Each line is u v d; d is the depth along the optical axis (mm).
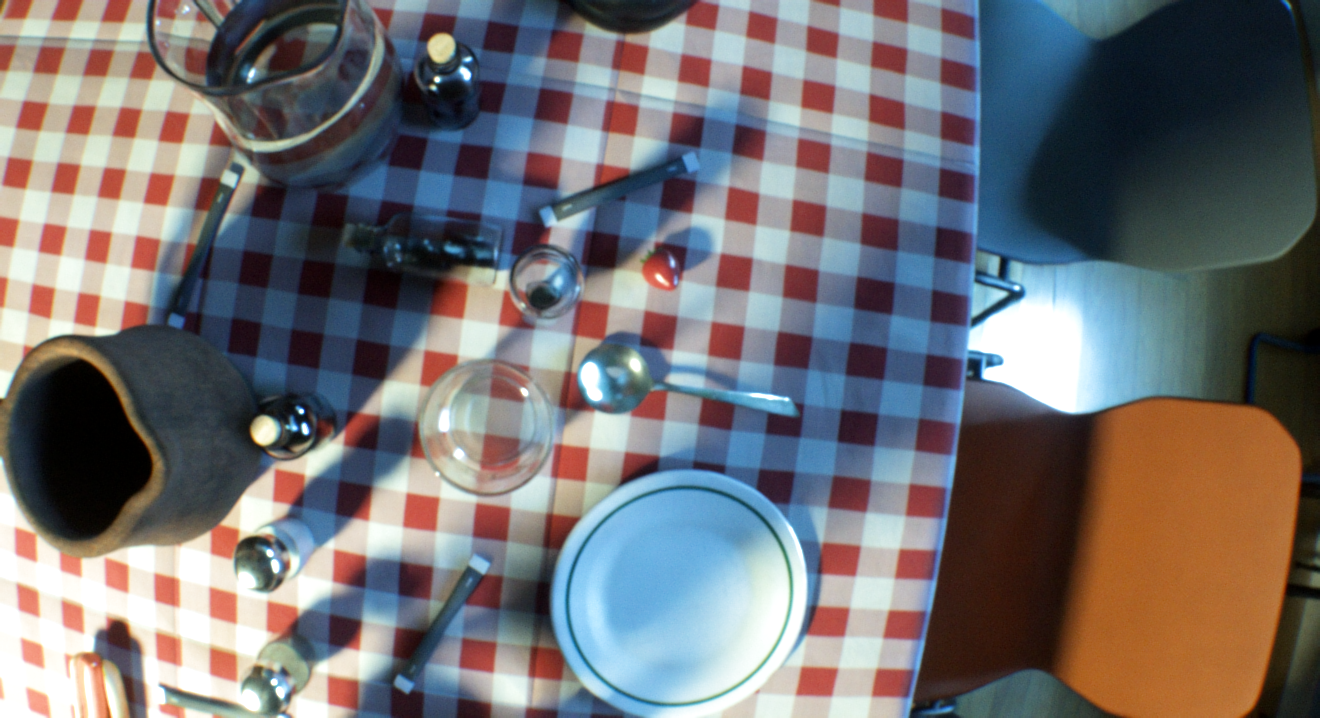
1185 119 794
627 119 519
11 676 399
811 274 533
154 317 451
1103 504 822
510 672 483
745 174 531
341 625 464
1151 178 841
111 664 408
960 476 861
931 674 841
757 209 531
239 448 385
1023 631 868
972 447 866
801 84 543
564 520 496
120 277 447
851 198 540
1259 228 677
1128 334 1431
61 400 332
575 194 510
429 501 481
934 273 540
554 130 510
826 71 546
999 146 899
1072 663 809
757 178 533
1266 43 671
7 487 414
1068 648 821
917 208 543
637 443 508
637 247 515
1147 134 853
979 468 867
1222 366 1491
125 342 321
